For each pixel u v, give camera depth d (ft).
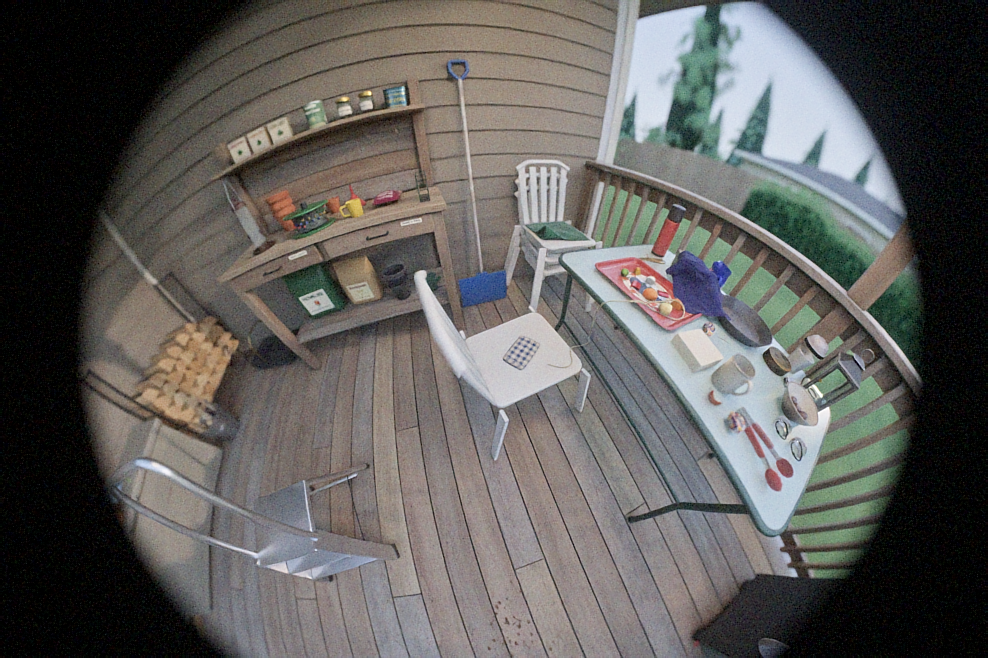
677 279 2.289
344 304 4.313
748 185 12.389
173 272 2.212
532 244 4.528
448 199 4.227
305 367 4.334
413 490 2.845
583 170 4.501
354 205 2.566
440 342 1.343
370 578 1.904
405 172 3.446
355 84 2.014
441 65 2.227
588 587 1.888
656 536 2.211
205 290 2.997
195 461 1.881
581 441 3.344
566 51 2.329
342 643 1.130
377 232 2.757
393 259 4.853
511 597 1.875
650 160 22.056
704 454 2.925
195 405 2.435
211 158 1.557
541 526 2.521
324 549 1.331
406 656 1.194
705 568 1.693
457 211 4.514
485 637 1.487
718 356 1.504
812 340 1.153
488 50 2.171
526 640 1.449
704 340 1.633
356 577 1.876
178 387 2.098
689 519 2.265
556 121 3.475
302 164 2.548
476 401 3.884
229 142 1.601
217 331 3.443
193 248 2.295
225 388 3.741
